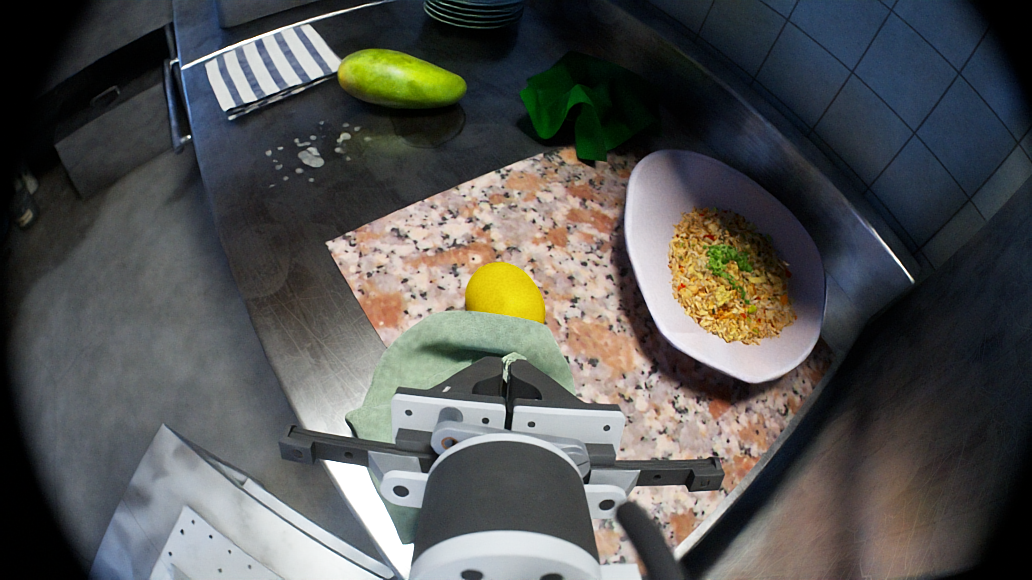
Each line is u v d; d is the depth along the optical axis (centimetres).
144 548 42.7
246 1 52.6
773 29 46.5
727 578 25.0
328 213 40.6
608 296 41.6
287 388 31.8
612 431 18.1
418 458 16.9
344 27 57.9
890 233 44.2
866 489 20.9
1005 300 19.9
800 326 40.0
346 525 93.1
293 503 92.5
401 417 17.5
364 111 48.6
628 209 41.0
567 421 17.8
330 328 35.1
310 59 51.2
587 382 36.9
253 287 35.3
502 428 17.8
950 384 20.8
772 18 45.7
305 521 80.0
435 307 37.7
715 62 54.1
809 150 48.1
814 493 26.6
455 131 49.4
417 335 33.2
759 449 36.5
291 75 49.1
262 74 48.5
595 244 44.4
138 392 93.5
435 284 38.8
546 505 12.2
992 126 28.7
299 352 33.5
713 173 48.5
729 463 35.3
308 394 32.0
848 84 42.3
